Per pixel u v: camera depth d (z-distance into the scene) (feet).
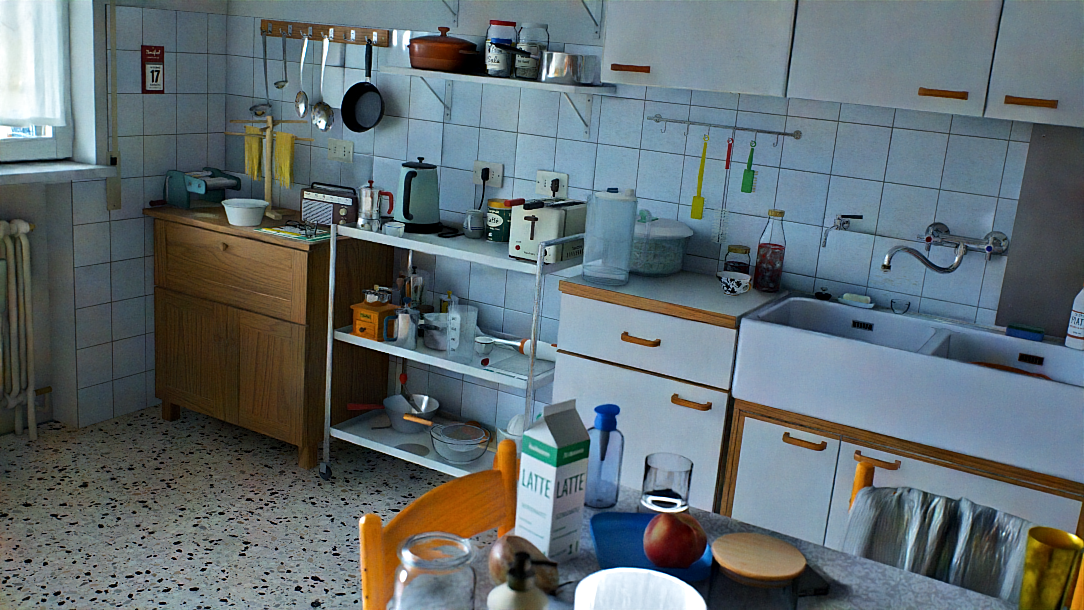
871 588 4.986
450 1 11.594
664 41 9.284
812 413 8.745
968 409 8.107
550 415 4.819
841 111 9.657
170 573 9.482
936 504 5.602
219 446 12.375
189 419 13.119
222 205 13.009
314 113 12.621
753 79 8.942
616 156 10.878
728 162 10.089
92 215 12.125
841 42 8.525
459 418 12.300
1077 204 8.805
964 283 9.373
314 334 11.552
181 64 12.799
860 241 9.772
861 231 9.752
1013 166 9.008
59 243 12.113
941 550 5.642
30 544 9.774
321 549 10.154
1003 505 8.160
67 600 8.910
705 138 10.145
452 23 11.611
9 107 11.368
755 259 10.314
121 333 12.804
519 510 4.972
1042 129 8.841
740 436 9.172
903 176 9.479
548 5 11.000
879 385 8.422
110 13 11.765
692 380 9.314
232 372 12.114
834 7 8.506
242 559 9.838
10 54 11.264
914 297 9.615
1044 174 8.892
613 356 9.675
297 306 11.420
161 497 10.950
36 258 12.148
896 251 8.901
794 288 10.166
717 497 9.475
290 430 11.801
